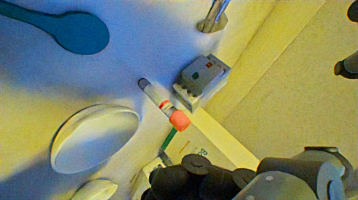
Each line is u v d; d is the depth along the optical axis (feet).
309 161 0.169
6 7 0.260
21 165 0.528
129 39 0.479
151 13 0.470
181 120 0.528
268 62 1.207
